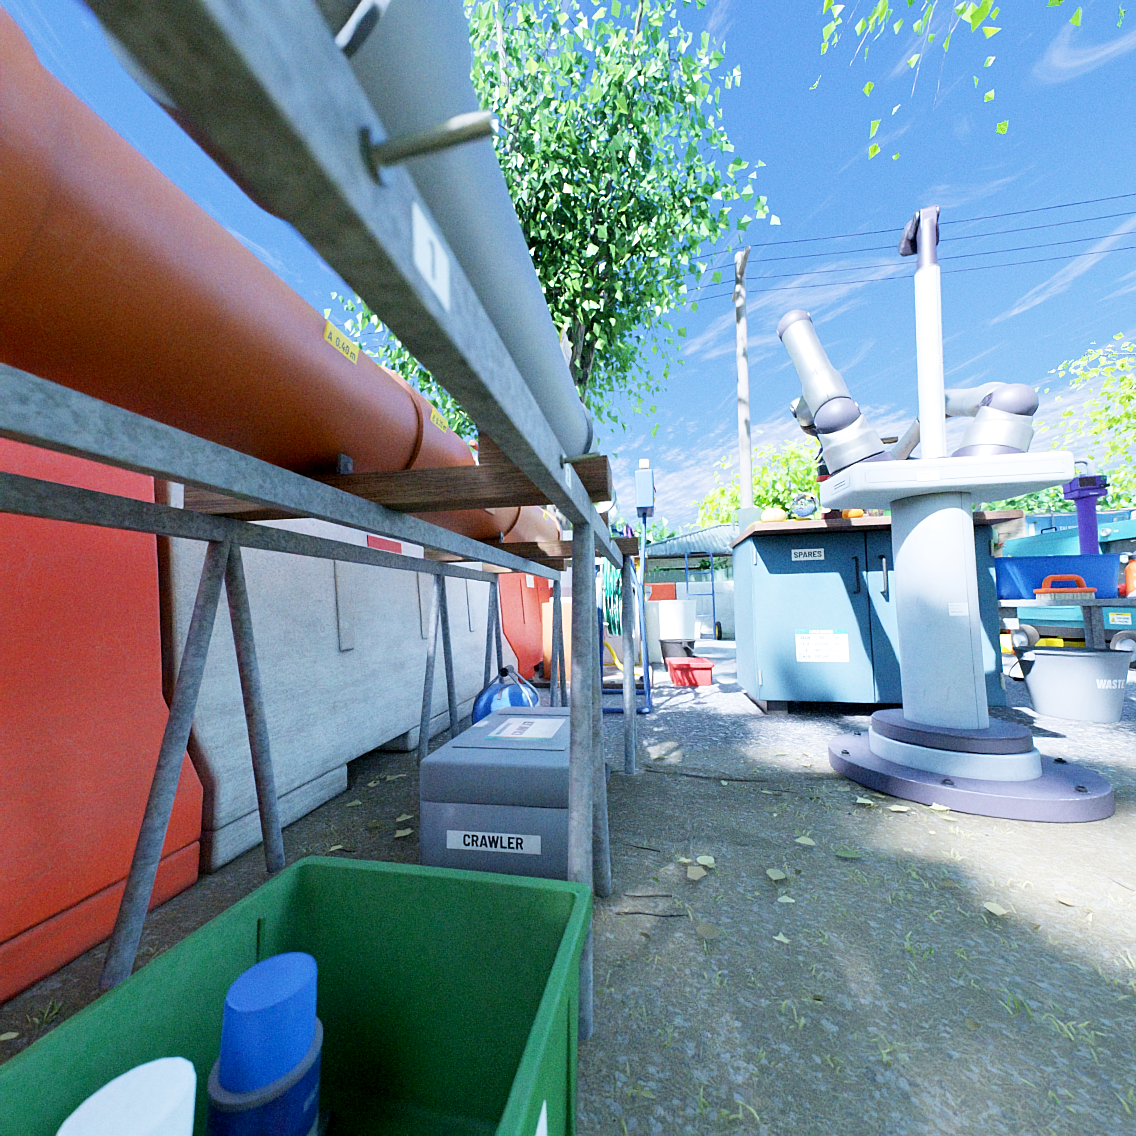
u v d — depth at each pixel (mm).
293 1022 349
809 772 1374
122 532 883
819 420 1434
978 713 1274
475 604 2554
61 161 385
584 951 554
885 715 1422
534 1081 289
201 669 752
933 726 1297
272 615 1192
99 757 783
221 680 1039
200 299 493
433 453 974
